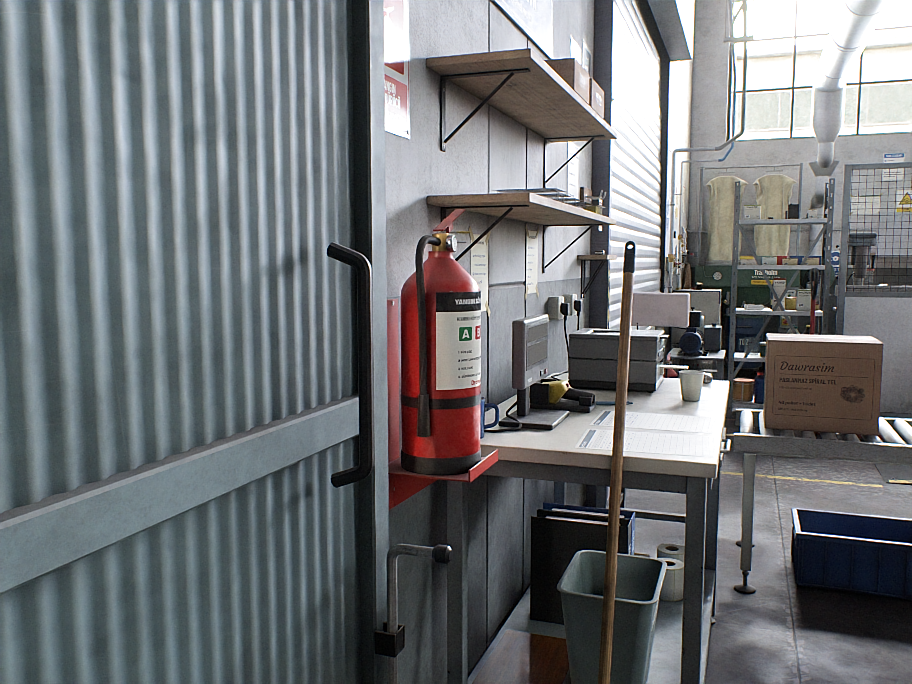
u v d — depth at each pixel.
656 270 5.895
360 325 1.120
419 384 1.505
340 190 1.213
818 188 8.263
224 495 0.962
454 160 1.942
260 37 1.003
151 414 0.838
